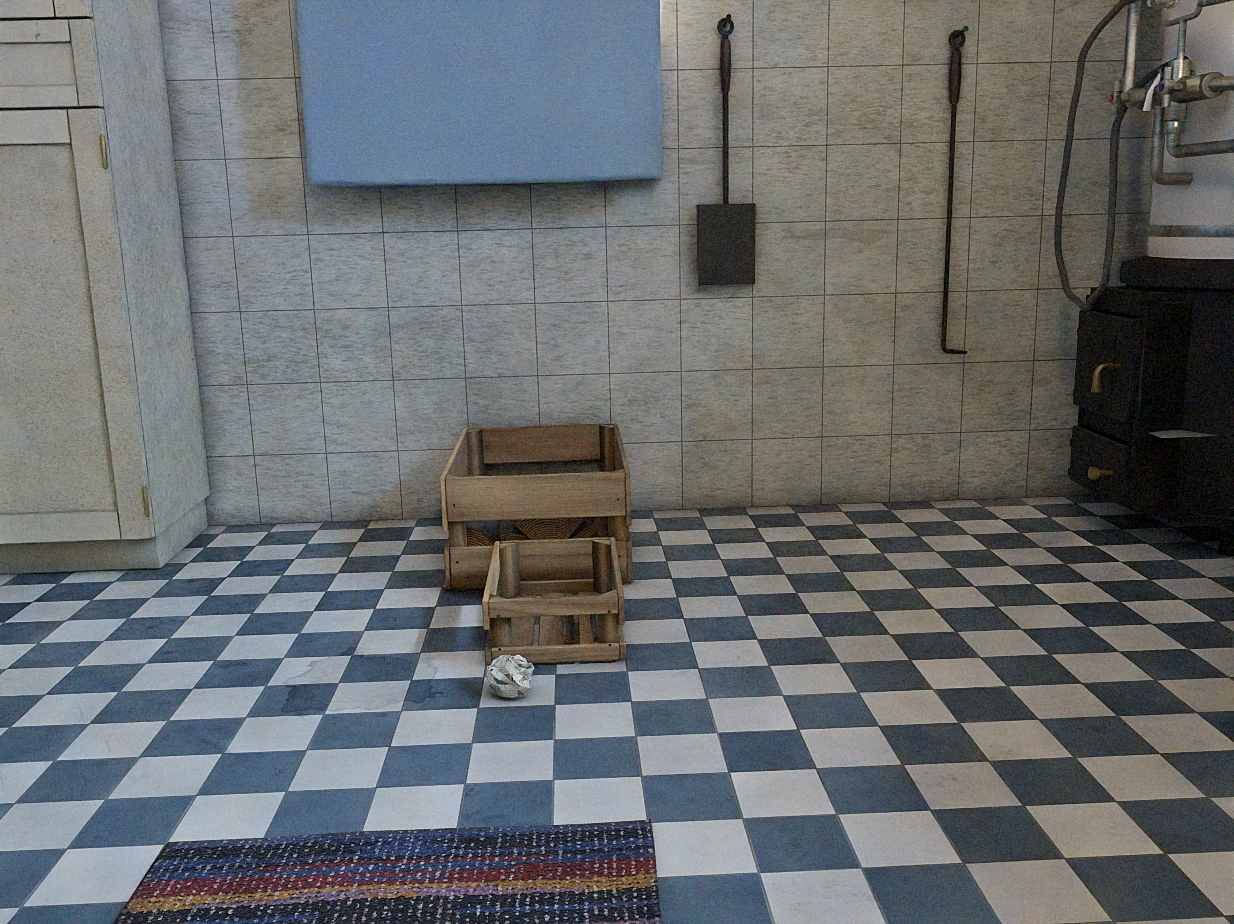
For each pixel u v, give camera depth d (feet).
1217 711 4.577
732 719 4.617
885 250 7.565
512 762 4.300
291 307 7.483
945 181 7.482
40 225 6.238
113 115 6.266
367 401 7.642
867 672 5.050
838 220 7.509
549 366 7.642
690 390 7.719
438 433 7.711
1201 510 6.529
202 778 4.234
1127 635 5.404
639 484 7.849
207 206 7.318
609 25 6.869
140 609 6.128
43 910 3.441
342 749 4.441
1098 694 4.764
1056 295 7.681
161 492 6.804
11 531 6.587
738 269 7.457
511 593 6.083
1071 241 7.605
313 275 7.443
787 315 7.634
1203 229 6.350
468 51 6.872
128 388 6.432
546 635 5.524
